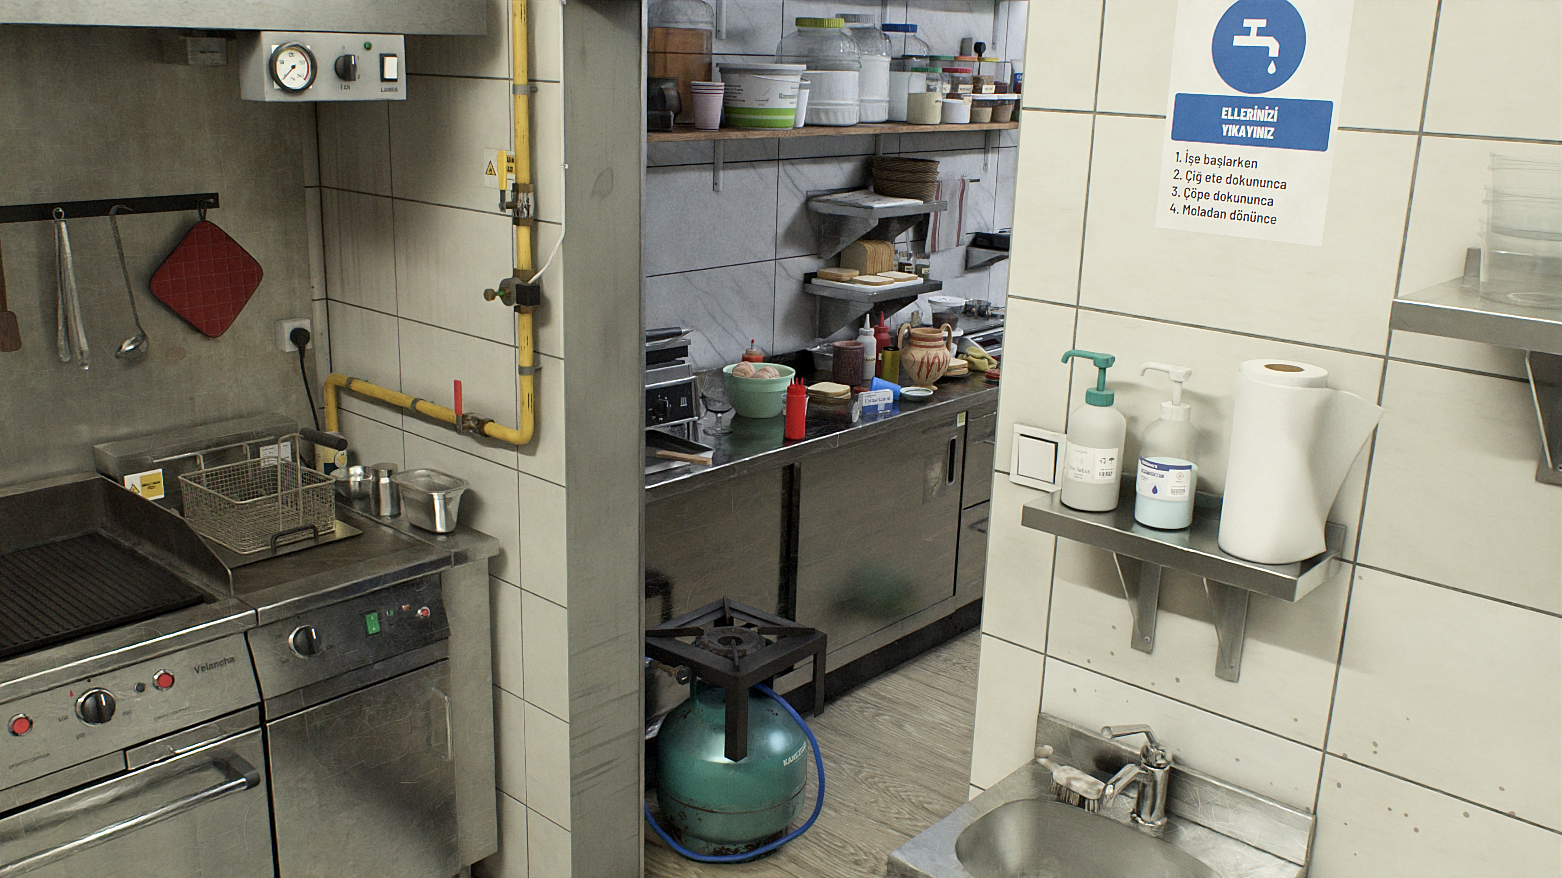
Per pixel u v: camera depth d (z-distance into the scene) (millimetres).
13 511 2578
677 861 3197
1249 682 1738
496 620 2856
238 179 2850
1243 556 1575
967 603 4378
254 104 2842
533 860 2937
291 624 2458
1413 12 1461
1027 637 1957
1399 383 1545
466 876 2941
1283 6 1550
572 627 2698
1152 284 1726
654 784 3505
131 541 2643
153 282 2731
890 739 3798
